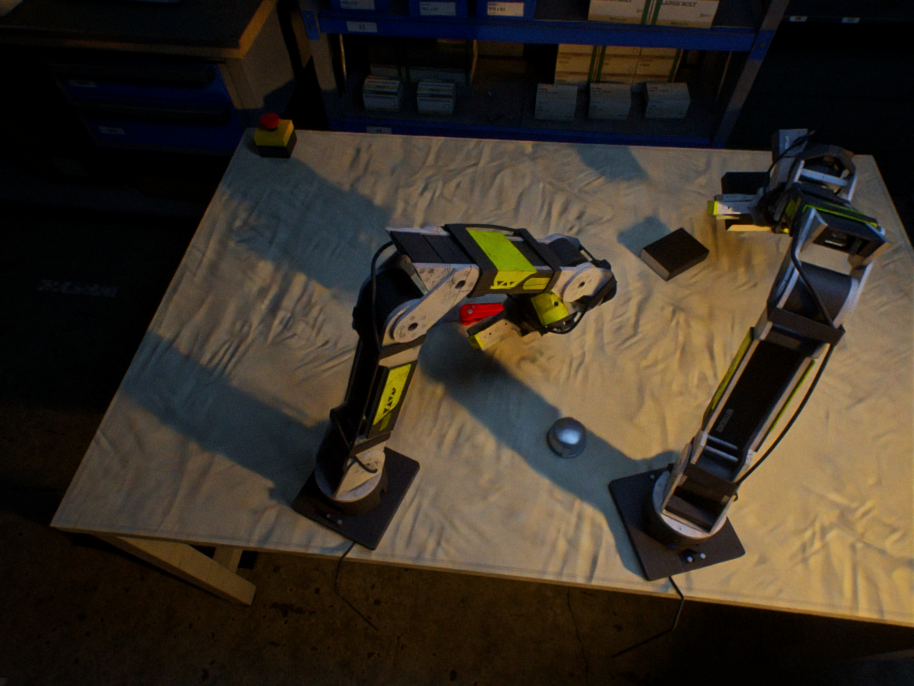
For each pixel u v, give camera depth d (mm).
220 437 926
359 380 712
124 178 2143
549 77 1891
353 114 1812
